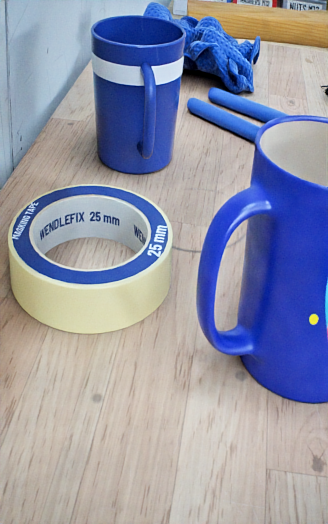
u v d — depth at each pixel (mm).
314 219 301
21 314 387
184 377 354
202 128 618
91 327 375
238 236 470
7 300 396
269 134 351
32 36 578
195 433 323
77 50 741
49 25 625
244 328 351
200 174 543
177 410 334
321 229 302
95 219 453
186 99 674
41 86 621
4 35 508
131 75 494
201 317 328
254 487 298
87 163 546
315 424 331
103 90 512
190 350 371
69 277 371
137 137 518
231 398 343
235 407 338
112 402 336
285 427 328
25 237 401
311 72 778
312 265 310
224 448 316
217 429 325
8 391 336
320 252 306
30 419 322
